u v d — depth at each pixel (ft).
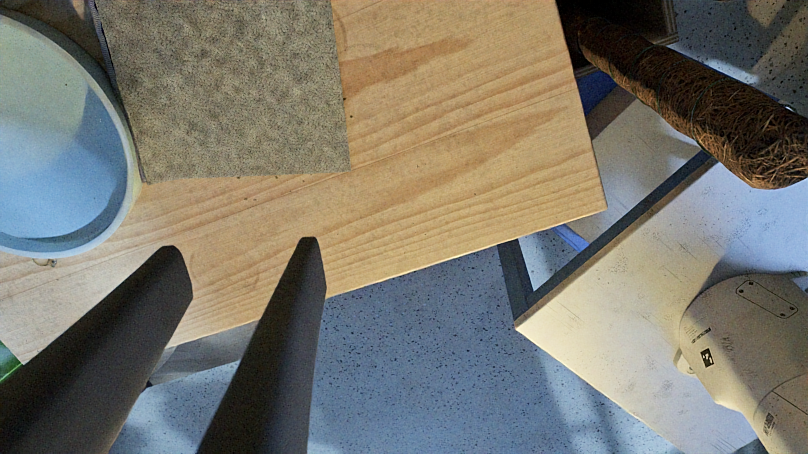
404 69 1.359
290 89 1.371
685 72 1.272
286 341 0.244
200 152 1.464
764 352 1.778
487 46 1.325
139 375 0.299
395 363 5.396
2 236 1.592
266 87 1.371
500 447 5.925
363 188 1.522
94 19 1.317
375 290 4.978
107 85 1.359
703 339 2.019
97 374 0.263
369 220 1.571
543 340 2.212
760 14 3.724
